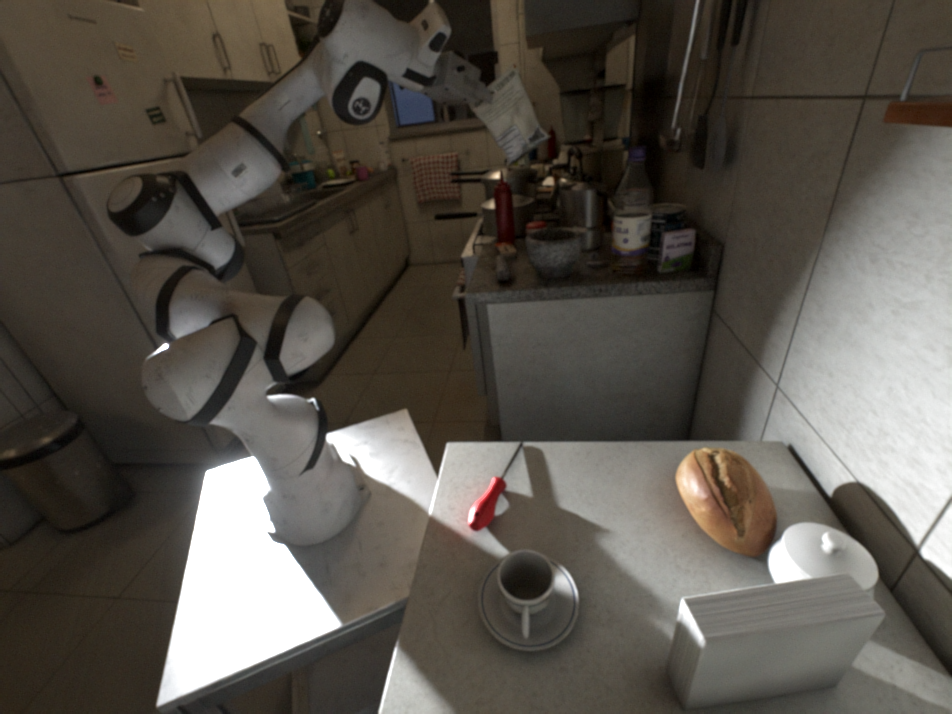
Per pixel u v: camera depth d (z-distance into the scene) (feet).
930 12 1.333
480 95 2.703
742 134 2.583
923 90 1.367
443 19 2.278
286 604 2.073
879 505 1.613
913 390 1.445
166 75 5.364
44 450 5.019
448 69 2.481
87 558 5.176
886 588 1.540
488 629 1.534
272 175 2.555
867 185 1.616
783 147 2.155
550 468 2.226
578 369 3.534
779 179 2.200
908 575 1.491
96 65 4.510
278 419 1.997
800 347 2.072
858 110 1.645
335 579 2.157
